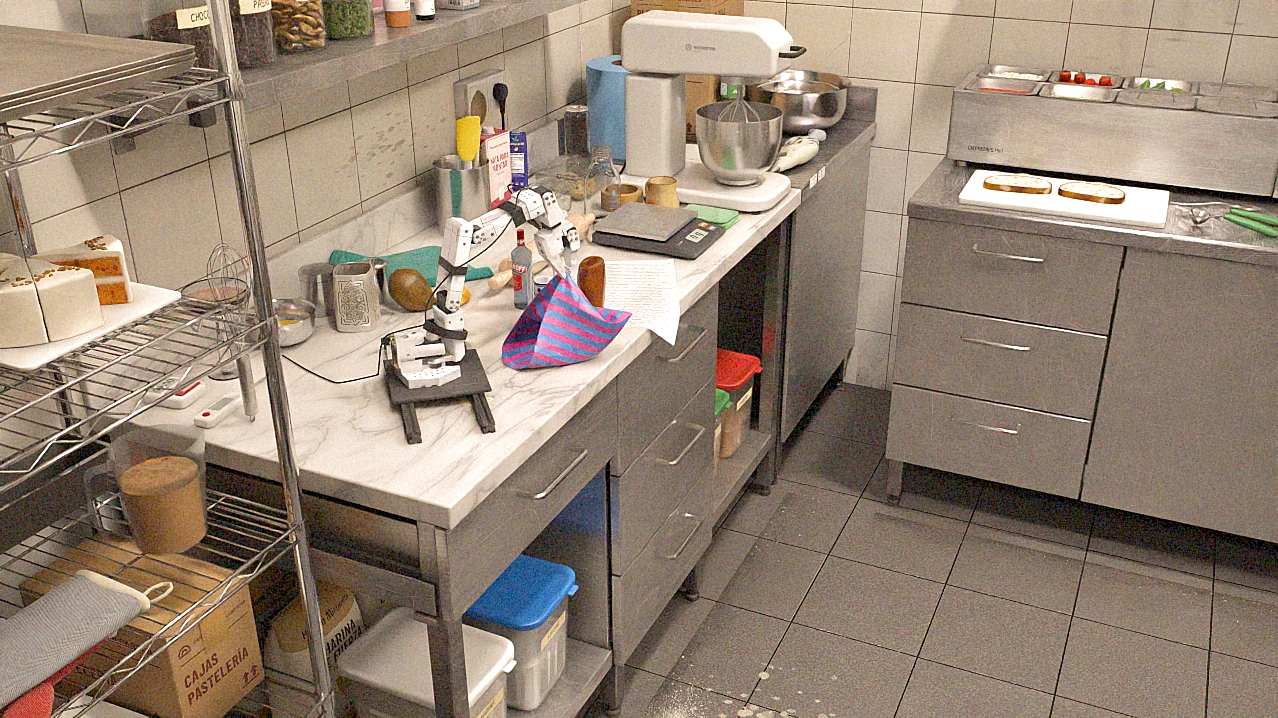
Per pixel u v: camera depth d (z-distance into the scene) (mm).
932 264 2922
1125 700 2578
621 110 3129
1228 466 2812
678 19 2729
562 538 2369
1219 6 3048
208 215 2107
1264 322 2649
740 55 2674
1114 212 2741
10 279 1420
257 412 1882
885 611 2857
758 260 3896
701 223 2638
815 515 3231
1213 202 2809
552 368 2060
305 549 1732
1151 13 3121
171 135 1997
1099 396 2879
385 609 2333
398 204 2587
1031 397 2951
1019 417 2986
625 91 2841
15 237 1717
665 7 3259
